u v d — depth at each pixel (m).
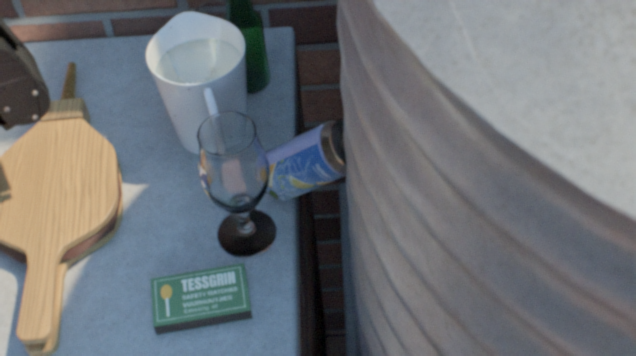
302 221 1.311
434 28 0.536
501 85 0.505
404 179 0.668
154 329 1.058
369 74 0.659
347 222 1.584
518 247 0.589
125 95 1.307
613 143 0.472
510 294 0.607
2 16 1.355
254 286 1.101
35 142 1.208
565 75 0.496
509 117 0.494
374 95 0.702
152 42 1.160
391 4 0.554
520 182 0.545
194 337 1.064
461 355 0.736
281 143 1.235
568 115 0.485
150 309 1.090
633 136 0.471
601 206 0.465
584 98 0.487
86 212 1.133
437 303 0.749
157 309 1.066
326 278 1.918
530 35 0.514
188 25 1.199
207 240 1.146
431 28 0.537
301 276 1.210
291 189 1.131
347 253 1.545
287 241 1.138
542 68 0.502
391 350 0.907
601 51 0.497
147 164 1.227
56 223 1.125
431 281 0.702
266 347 1.051
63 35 1.386
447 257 0.687
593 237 0.521
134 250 1.143
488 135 0.549
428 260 0.704
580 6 0.513
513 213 0.552
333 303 1.995
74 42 1.380
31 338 1.030
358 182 0.849
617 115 0.478
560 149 0.478
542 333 0.600
